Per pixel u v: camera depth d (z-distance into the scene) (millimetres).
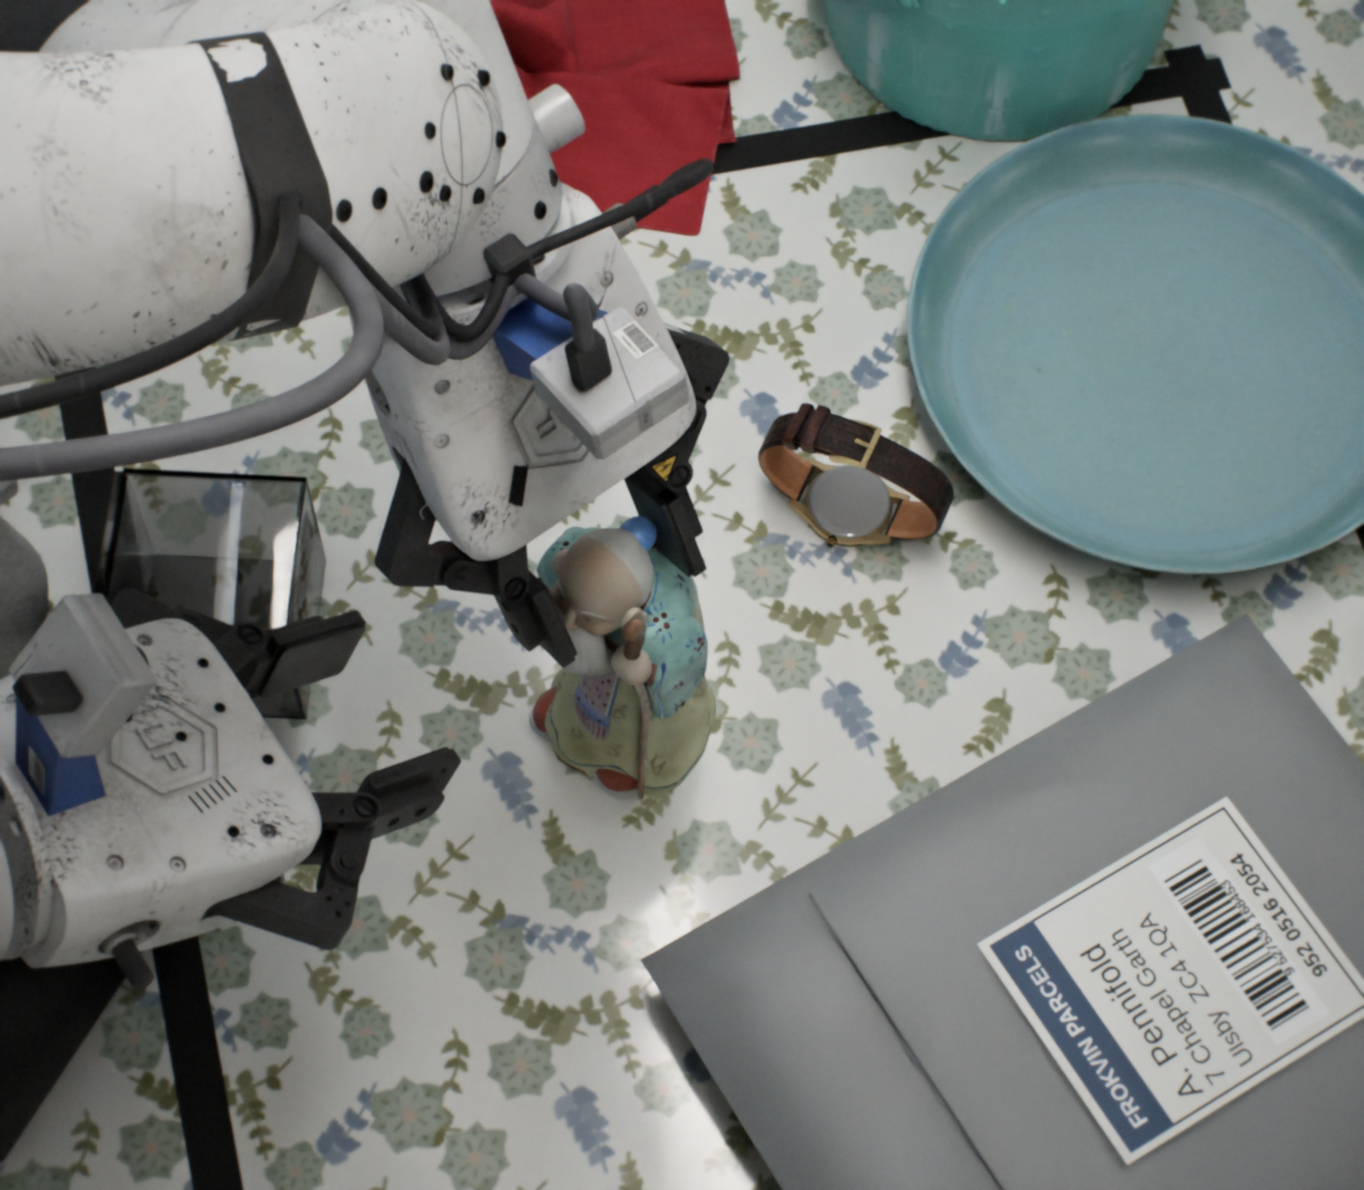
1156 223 1209
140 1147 1013
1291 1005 984
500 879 1065
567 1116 1021
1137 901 1002
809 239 1209
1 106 605
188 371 1172
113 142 611
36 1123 1017
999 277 1194
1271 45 1264
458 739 1093
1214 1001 985
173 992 1042
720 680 1107
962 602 1126
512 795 1082
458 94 691
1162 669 1075
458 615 1119
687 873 1068
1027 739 1065
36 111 607
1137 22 1182
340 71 651
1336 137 1240
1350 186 1190
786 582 1129
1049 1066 978
